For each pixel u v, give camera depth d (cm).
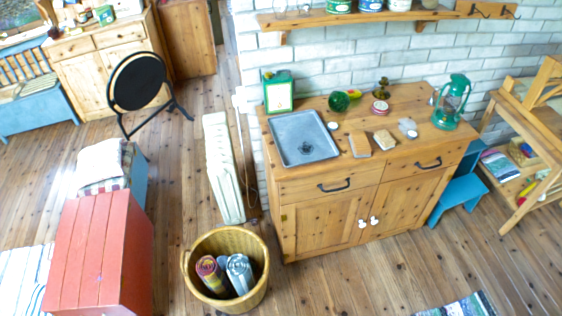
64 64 208.9
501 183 162.0
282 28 88.7
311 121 114.7
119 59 221.2
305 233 132.2
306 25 89.6
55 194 195.6
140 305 123.9
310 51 111.5
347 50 114.5
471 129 108.4
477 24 115.9
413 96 124.8
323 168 98.1
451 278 142.7
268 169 131.5
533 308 123.6
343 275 150.0
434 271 146.7
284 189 103.7
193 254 135.3
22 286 143.4
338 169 100.1
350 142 104.8
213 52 282.2
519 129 134.1
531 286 131.8
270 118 115.7
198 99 268.7
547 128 118.2
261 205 179.5
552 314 120.0
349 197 117.2
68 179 205.9
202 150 221.1
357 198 120.8
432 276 144.9
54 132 249.3
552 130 123.5
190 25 257.1
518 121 131.1
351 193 115.5
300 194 108.0
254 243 142.7
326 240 142.4
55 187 200.5
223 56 326.7
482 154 177.5
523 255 145.4
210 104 262.1
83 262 116.0
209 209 183.6
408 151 102.1
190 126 241.8
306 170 97.8
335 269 152.7
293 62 114.1
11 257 156.9
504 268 141.9
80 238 124.6
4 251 160.3
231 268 118.1
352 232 141.1
